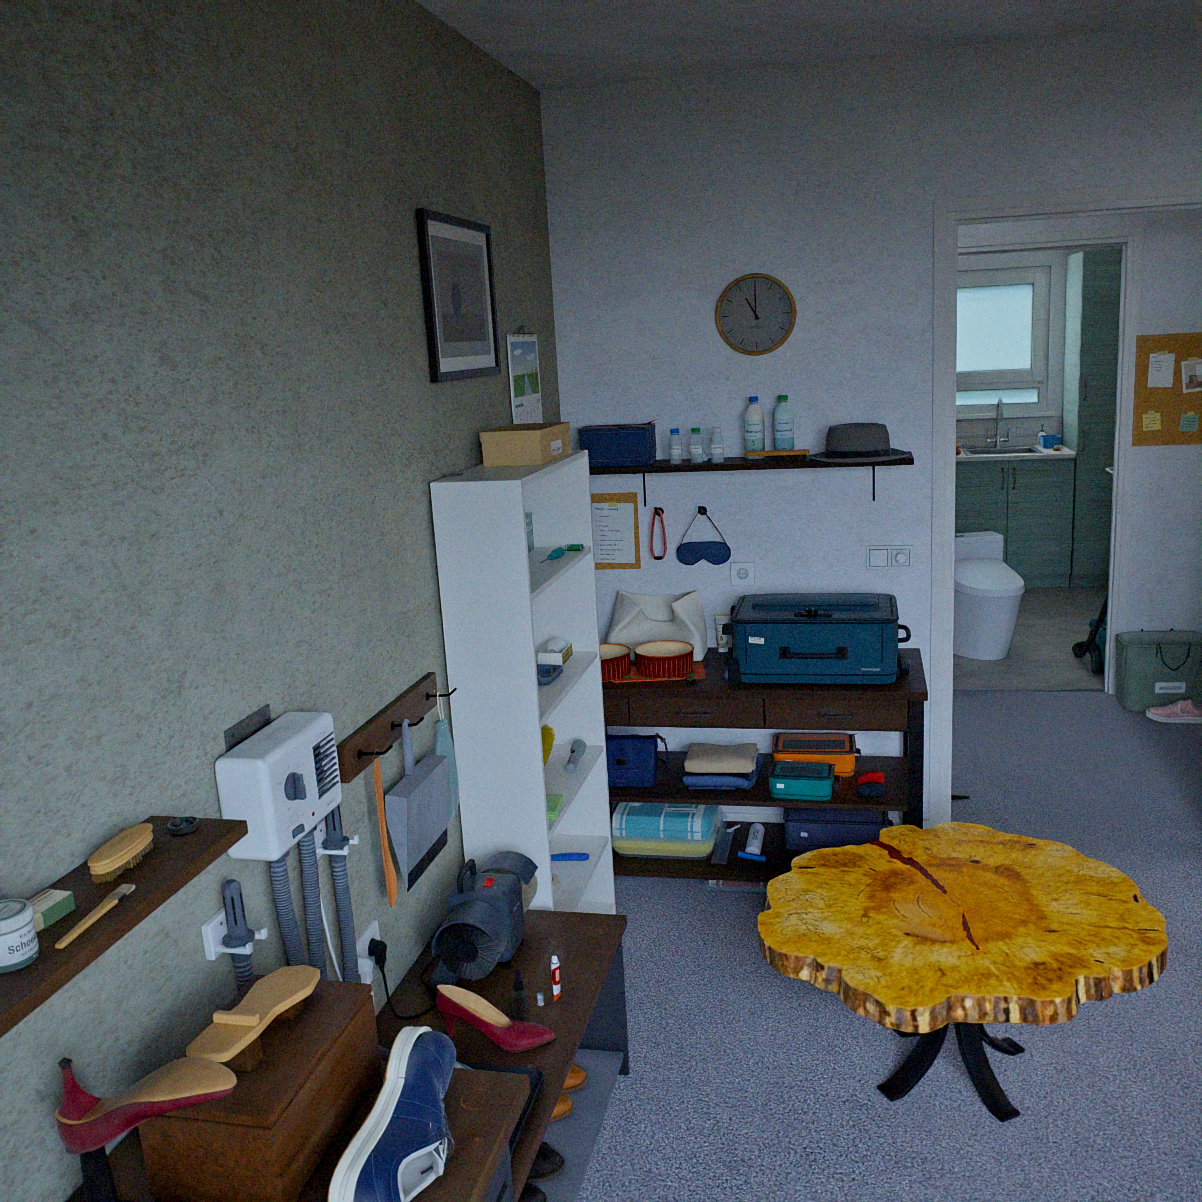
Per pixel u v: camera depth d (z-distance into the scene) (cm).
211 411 179.1
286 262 202.7
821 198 352.7
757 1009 306.8
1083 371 724.1
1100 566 749.8
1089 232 498.2
